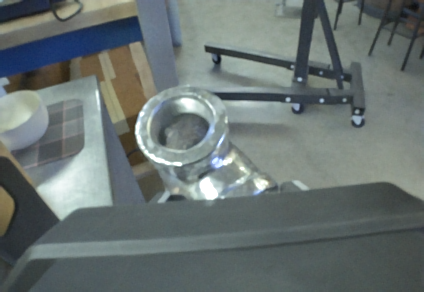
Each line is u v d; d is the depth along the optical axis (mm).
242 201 76
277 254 54
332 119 1587
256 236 59
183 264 54
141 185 1369
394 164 1339
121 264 56
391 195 69
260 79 1898
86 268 55
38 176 438
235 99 1604
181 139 160
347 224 58
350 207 65
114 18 686
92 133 498
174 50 2260
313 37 2264
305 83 1597
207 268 52
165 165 112
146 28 646
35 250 60
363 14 2534
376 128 1514
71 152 466
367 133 1494
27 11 652
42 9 662
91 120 523
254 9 2733
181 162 110
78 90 597
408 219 57
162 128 132
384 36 2222
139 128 119
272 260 53
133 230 65
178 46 2302
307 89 1547
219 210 72
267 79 1893
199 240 59
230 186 120
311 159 1402
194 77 1969
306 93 1523
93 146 475
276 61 1803
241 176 124
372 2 2389
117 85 1124
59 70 1438
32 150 477
